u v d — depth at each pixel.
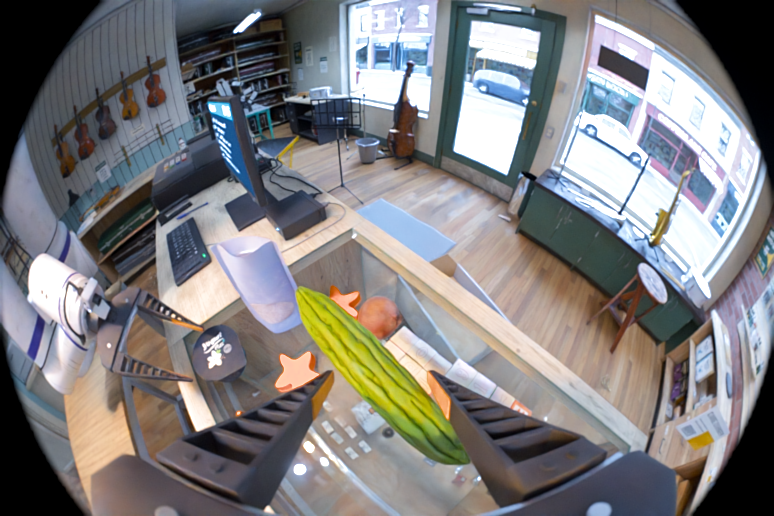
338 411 0.332
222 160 0.775
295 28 2.877
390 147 2.910
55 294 0.094
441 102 2.285
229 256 0.283
